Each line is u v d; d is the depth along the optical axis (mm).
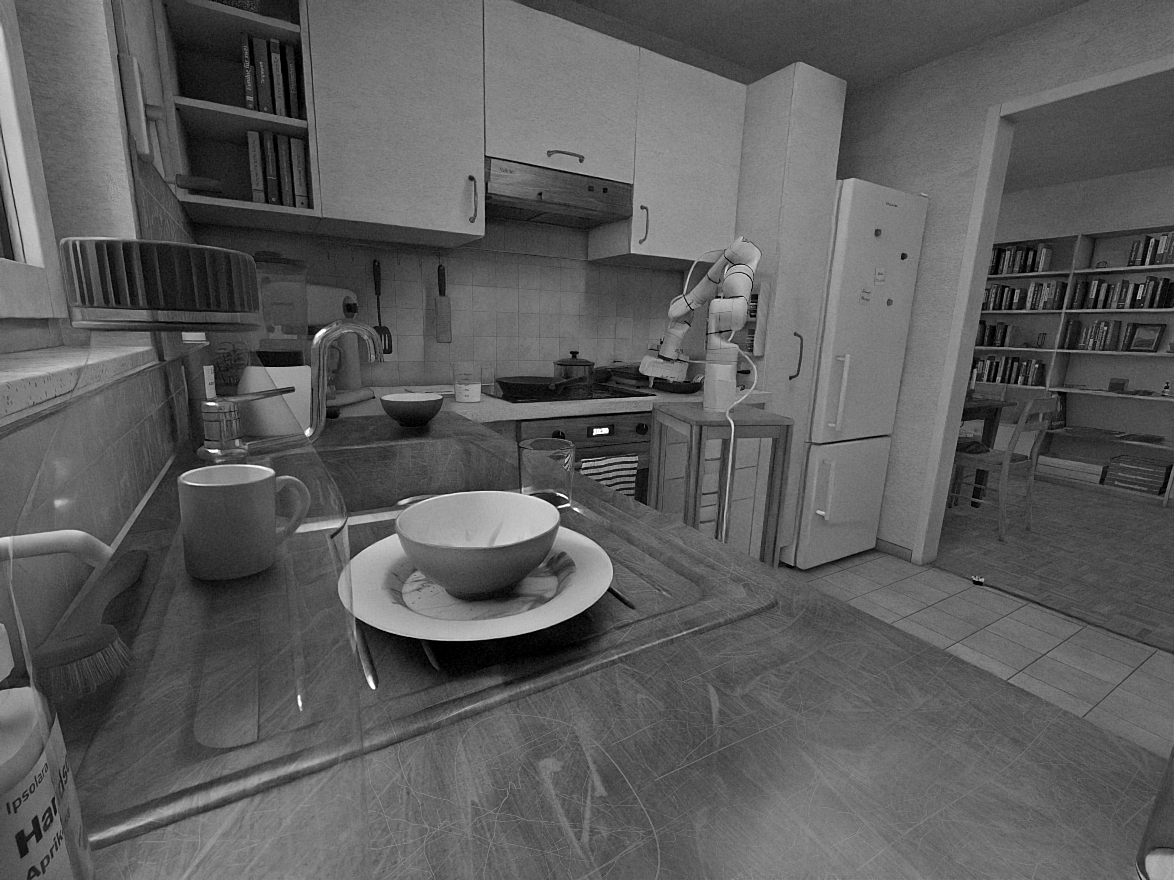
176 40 1480
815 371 2390
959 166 2423
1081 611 2300
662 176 2076
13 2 718
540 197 1829
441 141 1644
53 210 813
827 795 286
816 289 2291
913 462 2708
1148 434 3926
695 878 241
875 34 2270
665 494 2076
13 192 711
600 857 250
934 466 2611
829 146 2161
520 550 433
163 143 920
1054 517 3514
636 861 248
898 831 267
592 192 1948
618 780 292
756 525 2397
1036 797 289
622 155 1970
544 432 1699
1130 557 2893
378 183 1579
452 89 1631
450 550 417
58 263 788
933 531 2702
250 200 1681
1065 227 4361
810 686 375
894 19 2159
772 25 2224
